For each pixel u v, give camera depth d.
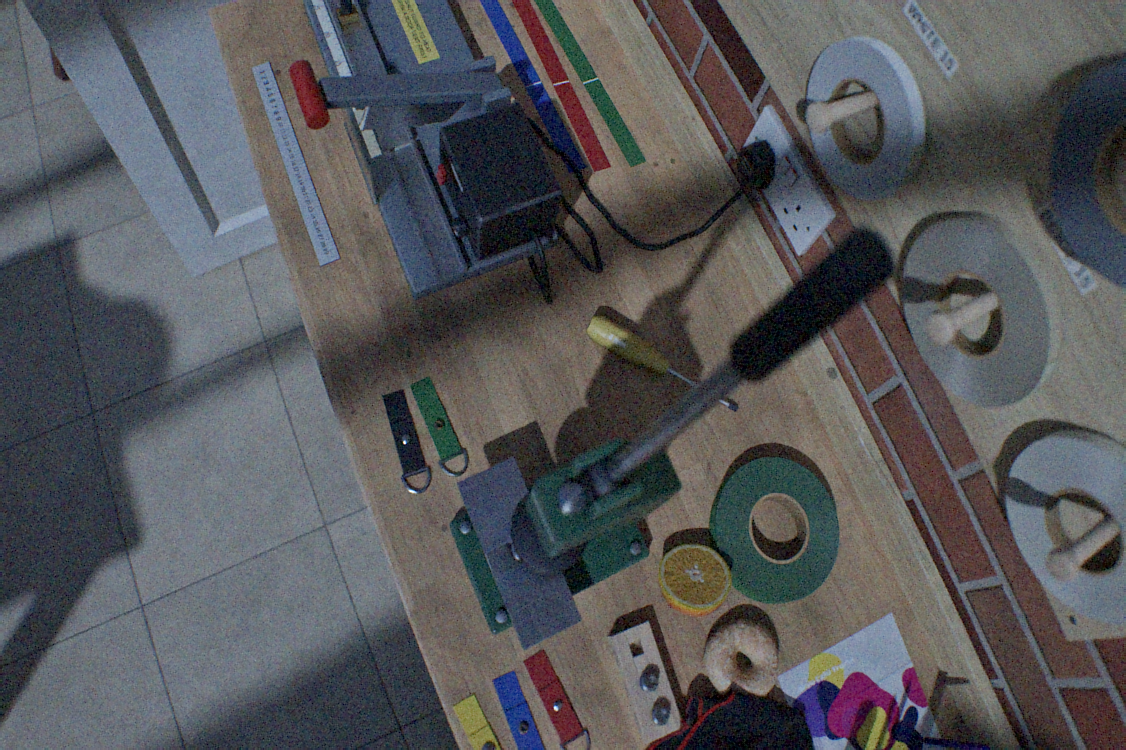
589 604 0.793
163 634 1.509
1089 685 0.637
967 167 0.579
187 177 1.474
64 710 1.424
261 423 1.689
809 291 0.334
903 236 0.677
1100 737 0.641
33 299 1.692
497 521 0.745
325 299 0.857
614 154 0.982
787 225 0.855
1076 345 0.534
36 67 1.897
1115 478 0.513
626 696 0.767
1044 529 0.596
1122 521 0.518
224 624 1.537
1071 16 0.450
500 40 1.017
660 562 0.790
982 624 0.761
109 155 1.845
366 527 1.653
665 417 0.462
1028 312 0.546
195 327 1.736
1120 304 0.488
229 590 1.562
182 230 1.595
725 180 0.922
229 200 1.623
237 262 1.805
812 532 0.829
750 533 0.818
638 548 0.792
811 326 0.342
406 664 1.573
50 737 1.402
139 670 1.477
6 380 1.620
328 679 1.537
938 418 0.734
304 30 0.976
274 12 0.979
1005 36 0.502
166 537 1.574
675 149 1.000
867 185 0.670
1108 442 0.521
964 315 0.559
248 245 1.775
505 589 0.725
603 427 0.859
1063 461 0.556
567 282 0.911
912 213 0.656
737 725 0.766
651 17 0.983
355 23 0.950
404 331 0.859
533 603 0.724
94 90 1.163
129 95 1.213
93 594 1.508
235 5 0.974
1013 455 0.632
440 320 0.870
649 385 0.884
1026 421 0.606
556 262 0.917
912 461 0.795
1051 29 0.467
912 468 0.799
